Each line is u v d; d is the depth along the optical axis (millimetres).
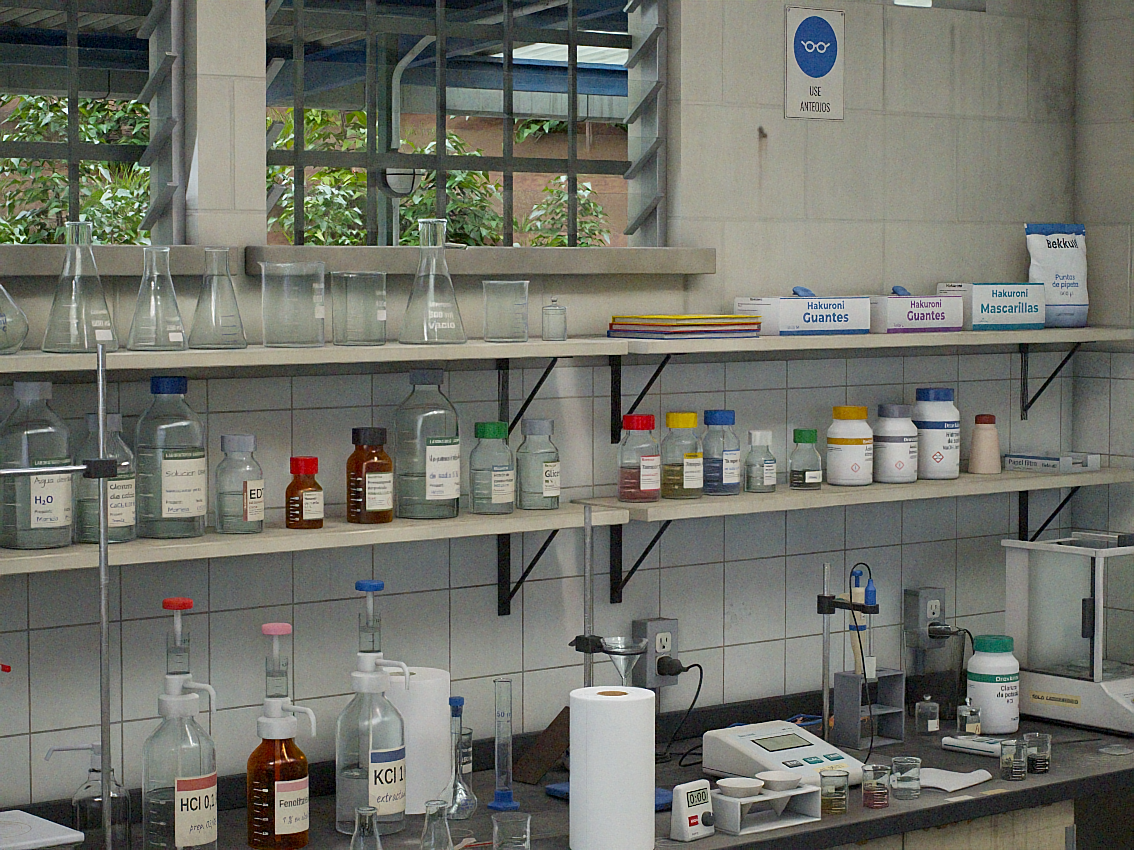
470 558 4199
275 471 3955
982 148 4933
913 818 3905
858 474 4574
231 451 3766
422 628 4145
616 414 4380
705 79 4479
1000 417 4993
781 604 4647
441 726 3904
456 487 4007
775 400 4613
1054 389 5090
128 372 3793
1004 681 4523
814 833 3773
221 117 3872
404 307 4100
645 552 4328
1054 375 4970
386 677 3749
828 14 4655
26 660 3704
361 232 24551
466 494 4188
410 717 3873
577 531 4339
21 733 3704
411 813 3879
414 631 4136
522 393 4251
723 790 3775
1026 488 4748
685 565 4496
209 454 3880
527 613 4280
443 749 3910
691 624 4512
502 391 4224
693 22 4455
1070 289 4940
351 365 4041
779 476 4628
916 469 4655
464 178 26076
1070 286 4941
